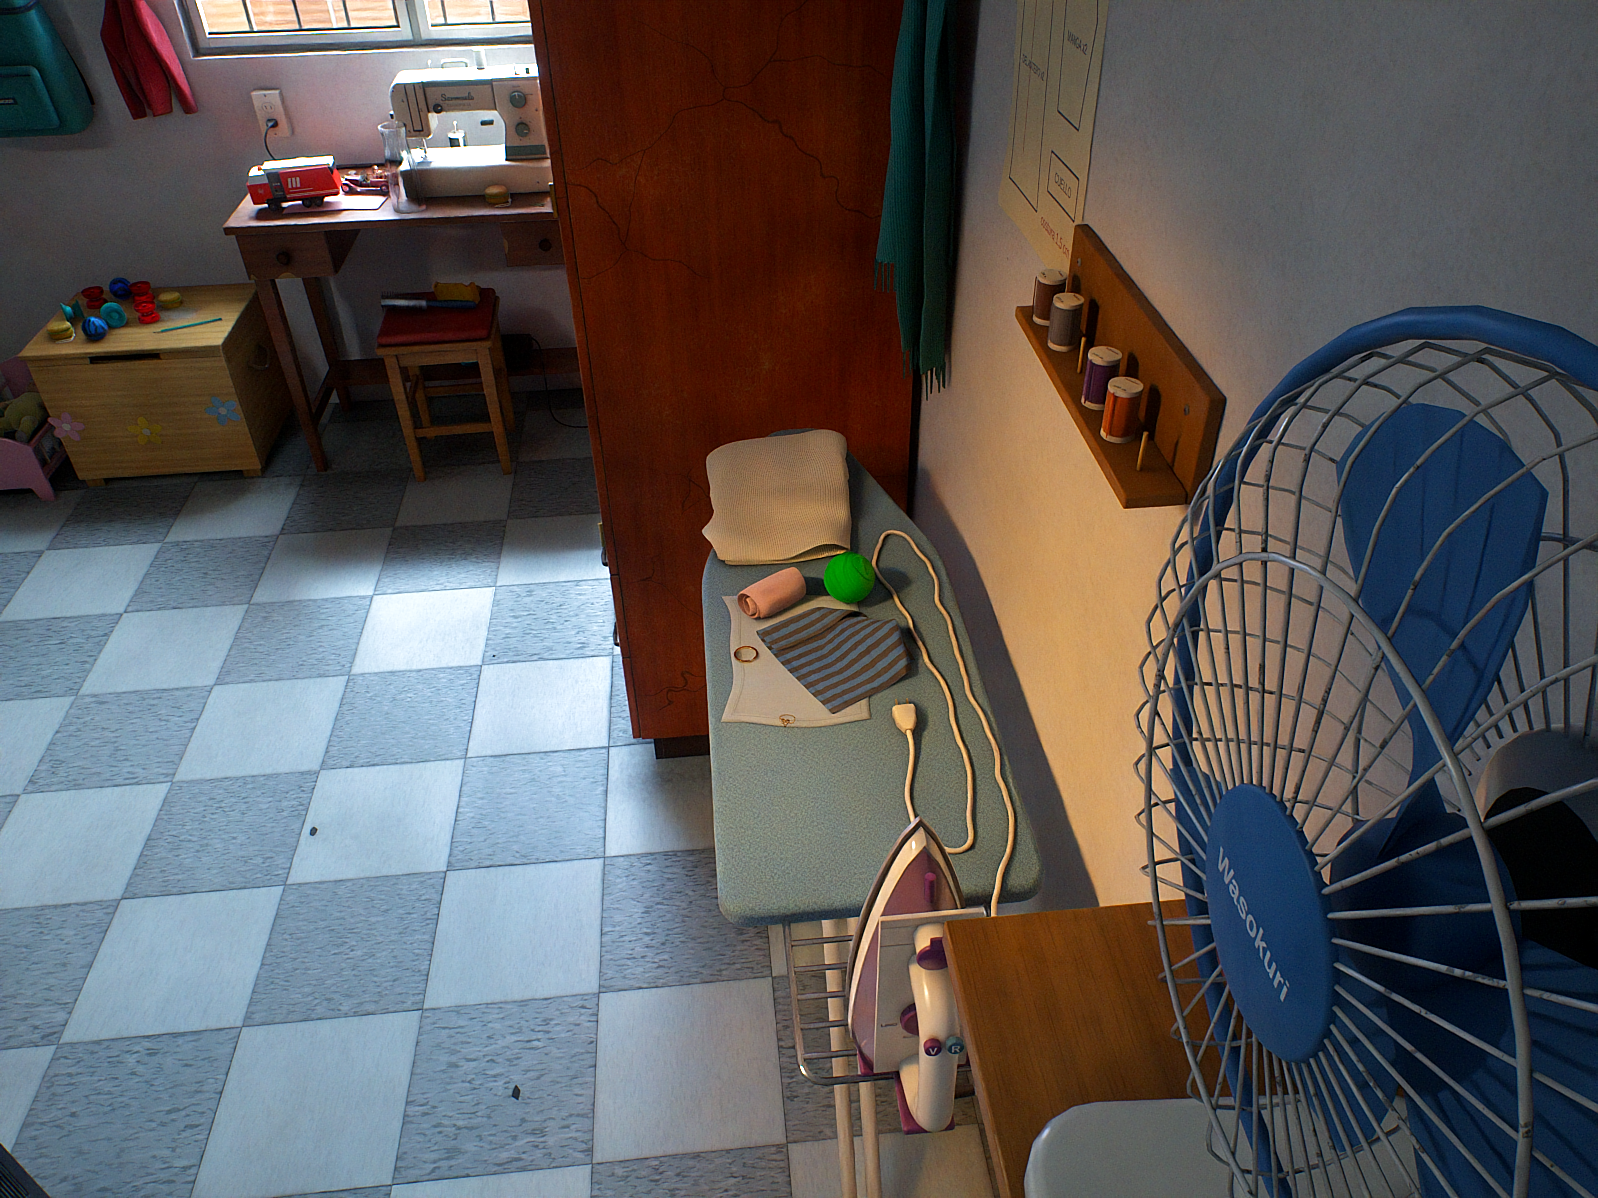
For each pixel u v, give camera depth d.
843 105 1.707
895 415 2.026
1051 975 0.666
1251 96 0.772
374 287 3.533
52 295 3.452
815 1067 1.941
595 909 2.195
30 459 3.232
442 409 3.702
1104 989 0.659
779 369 1.951
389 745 2.539
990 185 1.459
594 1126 1.867
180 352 3.147
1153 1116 0.568
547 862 2.284
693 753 2.496
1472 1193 0.302
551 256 3.072
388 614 2.895
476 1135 1.858
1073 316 1.051
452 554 3.089
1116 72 1.009
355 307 3.565
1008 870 1.189
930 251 1.633
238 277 3.475
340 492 3.332
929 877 0.889
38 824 2.377
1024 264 1.334
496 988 2.065
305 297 3.531
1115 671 1.124
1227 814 0.350
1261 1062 0.623
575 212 1.761
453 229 3.452
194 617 2.896
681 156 1.727
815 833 1.230
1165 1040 0.634
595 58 1.635
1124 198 1.011
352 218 2.957
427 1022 2.015
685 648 2.293
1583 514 0.504
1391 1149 0.282
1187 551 0.931
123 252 3.398
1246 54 0.775
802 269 1.851
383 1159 1.830
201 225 3.374
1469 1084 0.306
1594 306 0.489
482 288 3.322
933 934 0.889
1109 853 1.182
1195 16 0.847
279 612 2.907
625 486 2.058
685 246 1.810
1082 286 1.095
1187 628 0.388
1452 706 0.289
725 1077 1.929
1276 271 0.755
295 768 2.489
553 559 3.066
